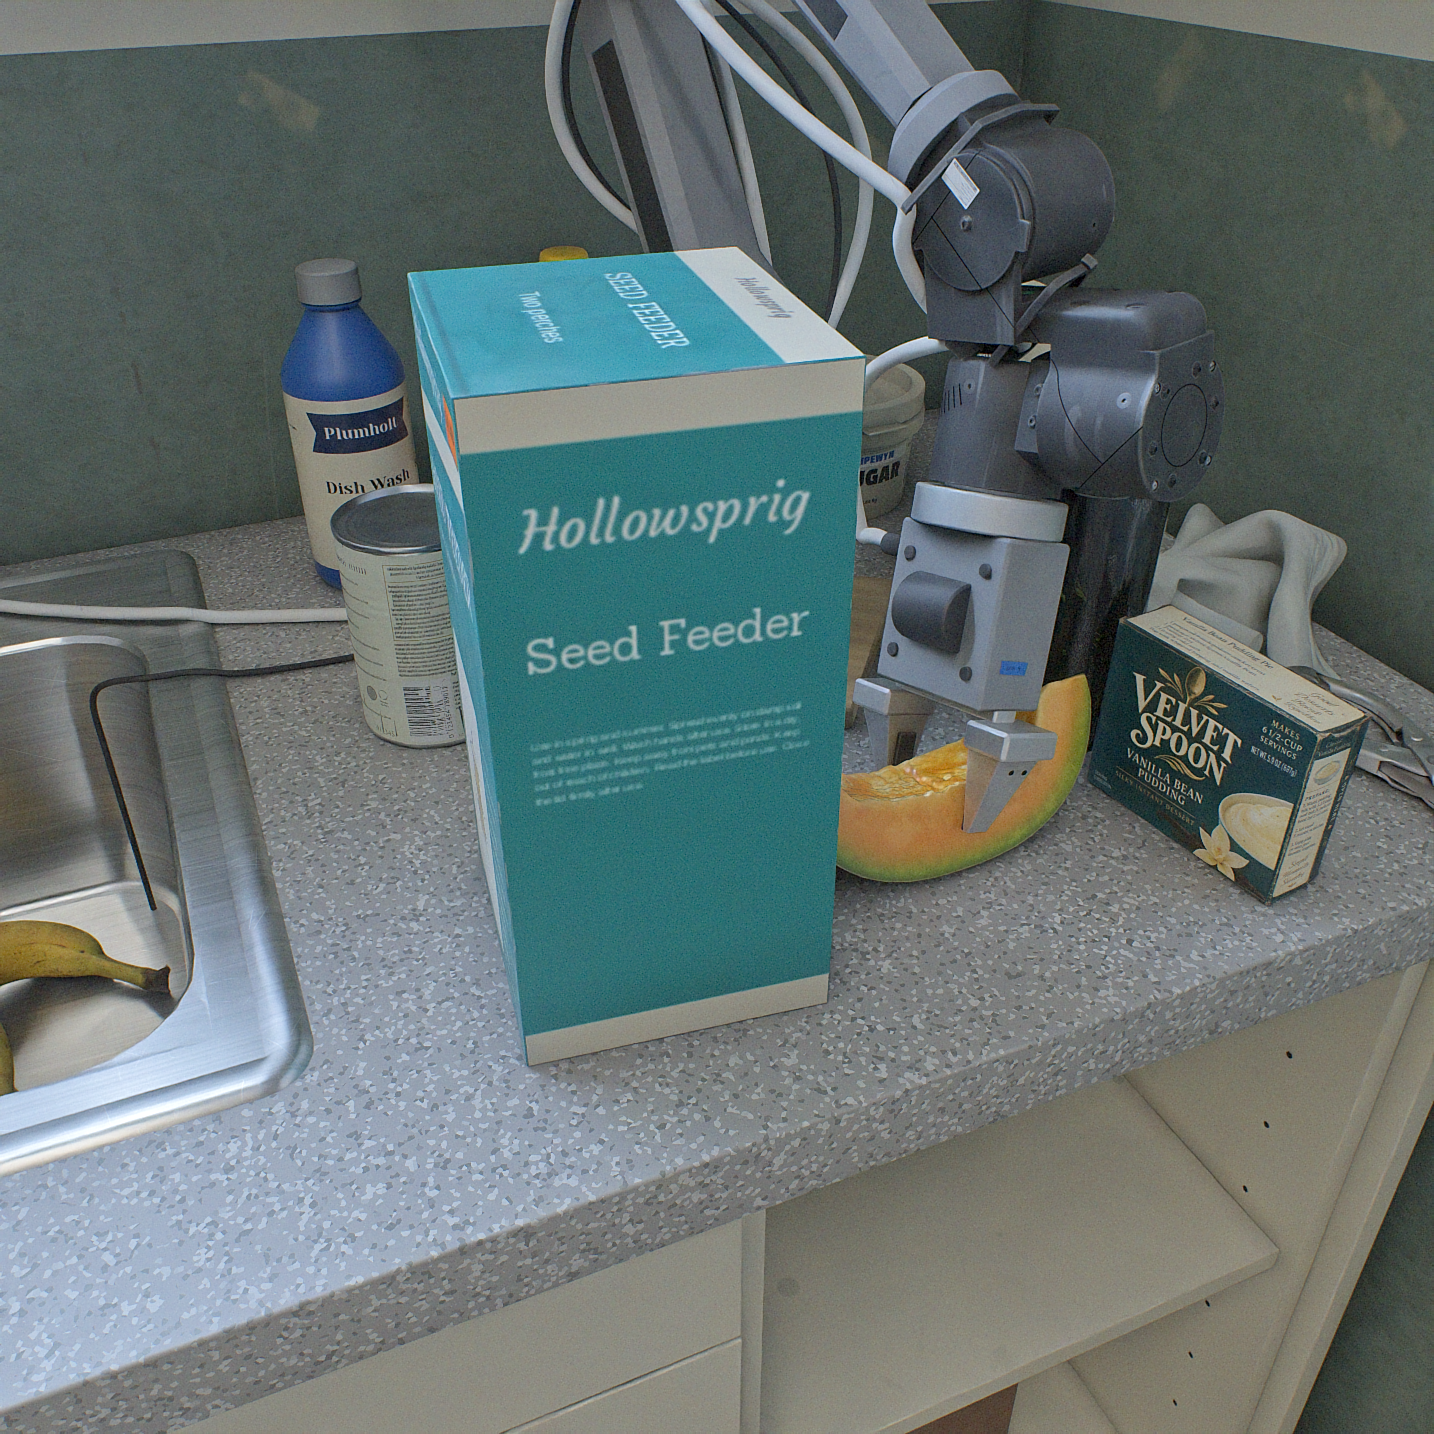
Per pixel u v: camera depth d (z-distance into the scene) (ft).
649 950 1.608
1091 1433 3.719
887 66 1.726
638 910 1.569
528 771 1.424
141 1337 1.361
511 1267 1.496
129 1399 1.359
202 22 2.474
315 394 2.470
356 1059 1.669
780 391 1.273
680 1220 1.577
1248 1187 2.946
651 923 1.586
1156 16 2.742
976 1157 3.096
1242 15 2.542
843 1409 2.602
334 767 2.194
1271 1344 3.035
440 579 2.079
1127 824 2.055
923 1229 2.937
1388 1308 2.948
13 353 2.624
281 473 2.952
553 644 1.351
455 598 1.592
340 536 2.067
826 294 3.260
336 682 2.415
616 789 1.468
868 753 2.218
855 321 3.329
